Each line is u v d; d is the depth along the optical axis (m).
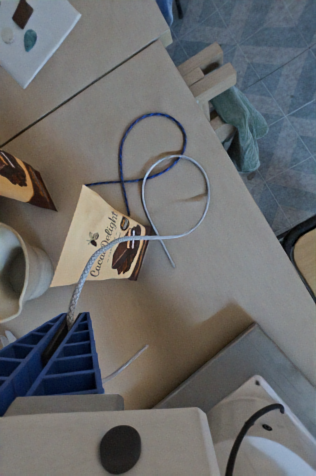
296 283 0.307
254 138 0.585
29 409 0.060
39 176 0.406
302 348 0.298
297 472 0.210
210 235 0.337
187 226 0.346
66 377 0.077
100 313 0.364
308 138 1.115
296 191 1.106
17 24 0.451
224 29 1.261
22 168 0.353
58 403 0.062
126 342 0.351
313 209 1.082
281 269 0.312
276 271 0.314
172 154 0.362
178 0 1.256
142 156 0.373
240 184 0.335
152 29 0.390
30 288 0.325
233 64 1.232
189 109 0.362
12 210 0.420
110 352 0.355
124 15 0.405
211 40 1.273
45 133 0.420
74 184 0.396
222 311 0.324
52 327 0.110
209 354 0.323
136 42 0.395
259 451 0.217
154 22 0.391
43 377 0.076
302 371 0.296
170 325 0.338
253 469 0.213
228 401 0.289
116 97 0.394
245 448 0.220
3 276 0.392
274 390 0.285
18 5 0.451
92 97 0.404
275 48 1.191
